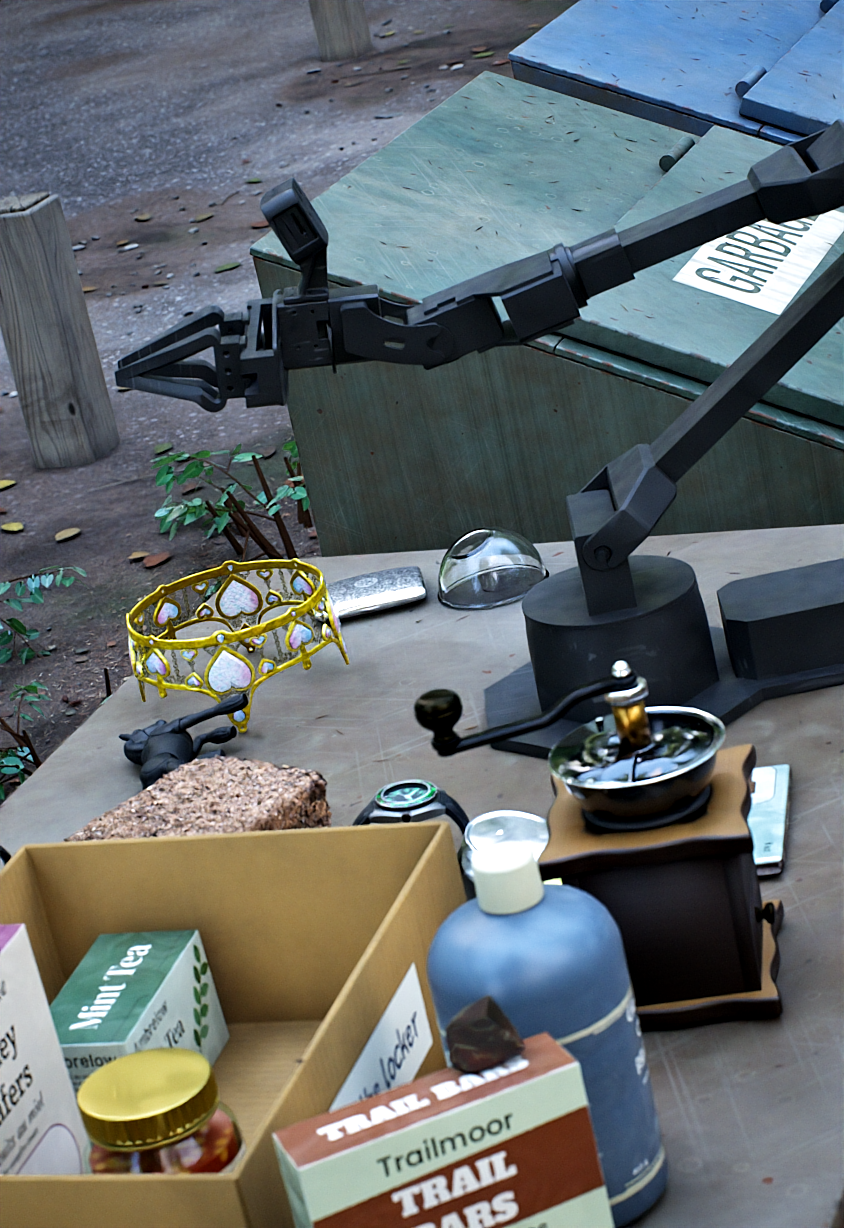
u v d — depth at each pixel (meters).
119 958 1.709
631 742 1.649
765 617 2.052
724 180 2.865
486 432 2.557
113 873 1.747
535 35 3.223
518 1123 1.351
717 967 1.651
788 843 1.848
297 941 1.729
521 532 2.585
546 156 2.897
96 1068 1.624
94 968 1.704
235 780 1.935
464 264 2.619
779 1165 1.511
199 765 1.970
